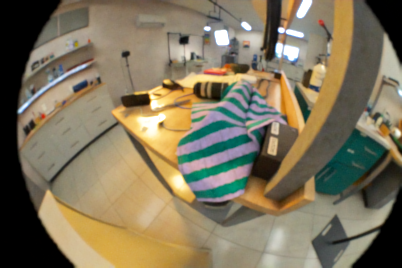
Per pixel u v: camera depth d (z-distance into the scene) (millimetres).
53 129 513
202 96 378
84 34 670
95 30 822
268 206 121
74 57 719
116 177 907
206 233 620
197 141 192
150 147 215
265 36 112
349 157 415
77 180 682
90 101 1063
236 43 6127
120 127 1627
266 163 135
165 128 256
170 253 325
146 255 207
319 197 715
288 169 90
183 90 439
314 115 68
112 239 197
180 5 2069
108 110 1413
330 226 416
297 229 537
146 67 2300
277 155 128
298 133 162
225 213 643
